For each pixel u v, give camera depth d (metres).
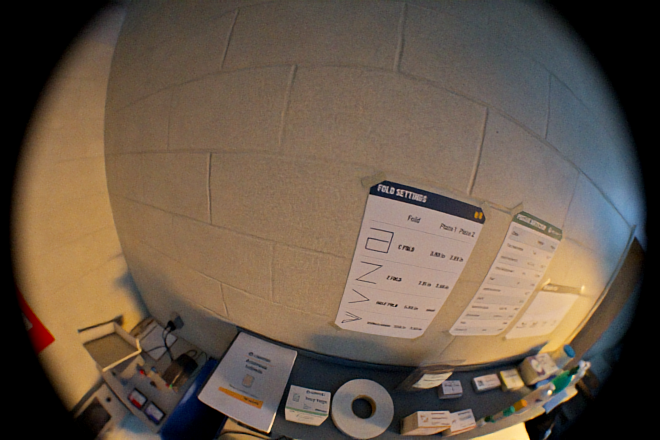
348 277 0.406
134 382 0.414
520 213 0.276
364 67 0.249
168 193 0.423
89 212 0.424
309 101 0.289
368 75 0.254
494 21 0.132
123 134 0.382
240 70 0.277
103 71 0.248
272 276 0.446
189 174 0.387
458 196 0.301
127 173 0.439
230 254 0.448
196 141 0.351
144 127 0.358
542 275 0.306
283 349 0.532
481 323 0.397
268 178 0.356
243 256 0.441
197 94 0.306
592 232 0.210
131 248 0.604
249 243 0.422
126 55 0.253
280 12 0.214
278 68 0.270
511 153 0.242
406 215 0.334
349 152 0.313
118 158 0.427
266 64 0.268
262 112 0.309
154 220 0.480
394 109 0.271
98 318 0.447
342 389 0.420
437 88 0.238
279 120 0.311
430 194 0.311
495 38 0.153
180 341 0.793
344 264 0.396
